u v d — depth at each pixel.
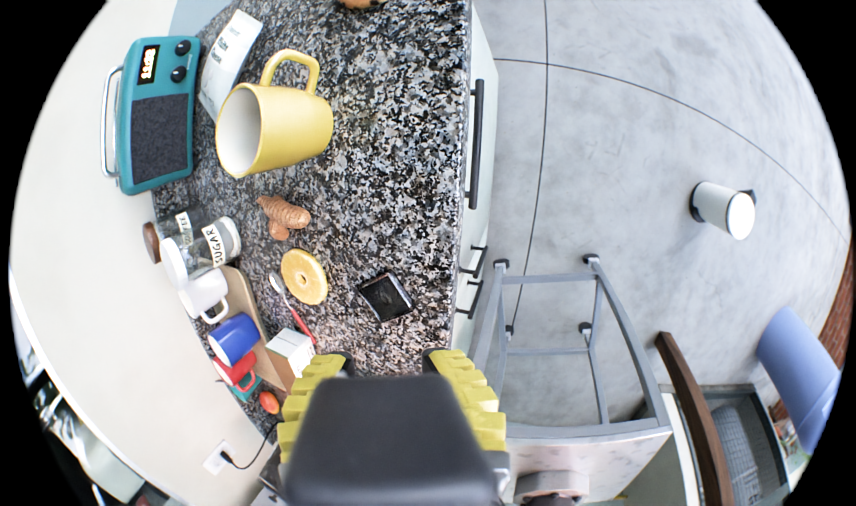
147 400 0.273
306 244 0.292
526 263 1.087
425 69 0.174
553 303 1.121
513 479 0.423
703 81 0.447
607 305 1.034
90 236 0.159
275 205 0.245
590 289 1.035
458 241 0.245
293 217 0.241
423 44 0.164
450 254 0.240
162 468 0.251
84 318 0.148
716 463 0.305
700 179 0.650
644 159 0.735
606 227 0.906
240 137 0.182
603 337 1.103
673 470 0.621
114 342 0.215
